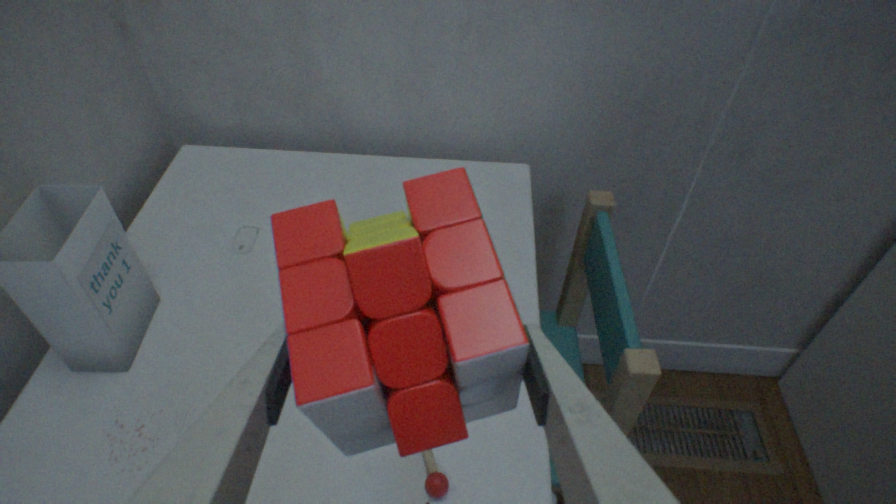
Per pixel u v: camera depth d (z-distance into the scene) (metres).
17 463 0.473
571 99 0.732
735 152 0.772
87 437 0.490
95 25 0.642
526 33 0.675
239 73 0.740
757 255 0.905
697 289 0.972
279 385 0.133
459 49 0.695
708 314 1.017
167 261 0.633
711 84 0.704
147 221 0.677
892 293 0.837
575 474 0.109
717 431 1.038
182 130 0.811
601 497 0.097
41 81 0.566
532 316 0.588
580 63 0.697
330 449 0.485
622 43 0.675
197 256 0.639
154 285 0.609
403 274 0.137
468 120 0.766
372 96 0.750
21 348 0.562
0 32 0.514
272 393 0.127
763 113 0.727
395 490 0.462
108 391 0.520
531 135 0.775
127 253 0.528
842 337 0.938
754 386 1.112
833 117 0.724
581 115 0.748
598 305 0.662
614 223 0.879
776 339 1.054
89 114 0.641
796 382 1.055
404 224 0.156
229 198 0.708
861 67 0.676
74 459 0.476
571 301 0.812
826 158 0.768
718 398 1.092
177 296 0.599
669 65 0.690
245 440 0.113
